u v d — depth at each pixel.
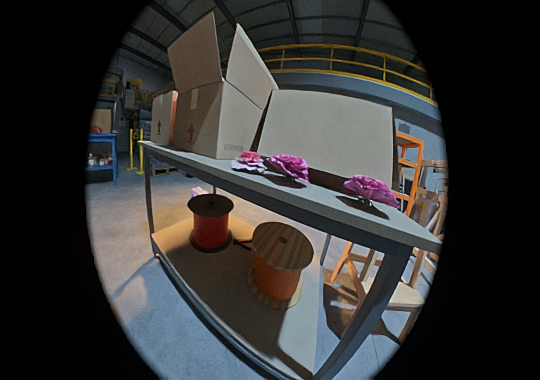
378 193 0.183
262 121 0.488
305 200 0.213
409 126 2.890
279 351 0.410
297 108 0.384
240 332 0.458
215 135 0.408
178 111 0.508
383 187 0.188
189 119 0.470
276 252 0.623
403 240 0.142
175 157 0.390
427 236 0.128
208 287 0.615
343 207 0.201
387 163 0.261
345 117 0.324
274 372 0.362
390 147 0.262
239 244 1.008
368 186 0.192
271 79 0.649
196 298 0.539
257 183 0.251
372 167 0.276
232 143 0.483
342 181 0.366
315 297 0.673
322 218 0.240
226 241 0.999
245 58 0.423
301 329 0.502
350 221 0.182
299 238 0.771
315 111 0.360
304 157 0.350
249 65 0.456
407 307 0.439
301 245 0.708
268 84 0.637
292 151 0.366
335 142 0.324
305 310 0.596
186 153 0.442
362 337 0.211
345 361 0.232
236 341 0.447
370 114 0.296
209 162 0.348
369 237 0.200
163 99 0.605
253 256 0.922
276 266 0.542
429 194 1.391
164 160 0.517
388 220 0.177
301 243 0.726
